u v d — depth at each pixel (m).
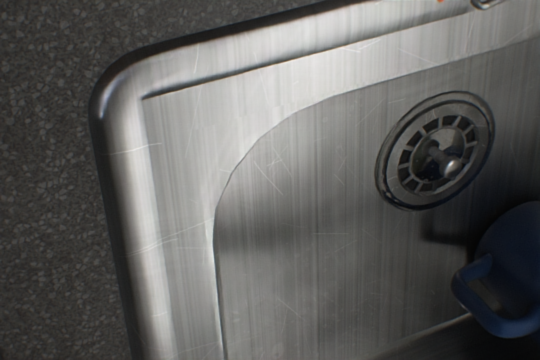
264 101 0.339
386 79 0.357
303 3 0.326
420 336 0.735
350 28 0.335
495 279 0.684
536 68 0.632
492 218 0.697
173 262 0.362
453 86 0.609
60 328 0.360
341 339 0.700
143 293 0.362
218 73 0.324
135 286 0.359
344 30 0.335
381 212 0.645
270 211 0.602
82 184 0.329
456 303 0.734
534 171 0.688
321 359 0.703
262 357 0.674
